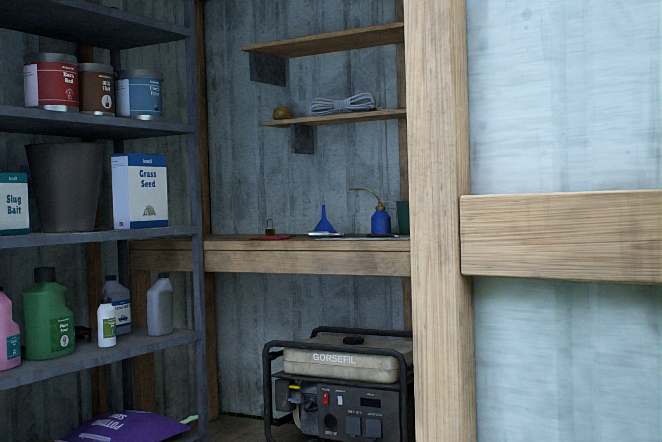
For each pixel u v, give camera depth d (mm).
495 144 784
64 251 3023
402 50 3156
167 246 3138
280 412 3575
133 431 2798
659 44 674
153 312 2905
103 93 2708
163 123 2826
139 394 3248
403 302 3197
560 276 713
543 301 756
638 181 691
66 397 3023
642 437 698
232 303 3686
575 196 701
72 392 3048
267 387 2993
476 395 810
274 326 3573
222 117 3673
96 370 3109
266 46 3151
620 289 706
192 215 2989
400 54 3161
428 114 799
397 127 3232
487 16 784
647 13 680
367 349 2768
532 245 731
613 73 702
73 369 2456
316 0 3415
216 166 3702
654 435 691
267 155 3556
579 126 733
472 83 798
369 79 3287
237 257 2968
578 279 703
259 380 3626
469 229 775
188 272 3655
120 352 2630
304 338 3496
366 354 2818
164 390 3518
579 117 733
